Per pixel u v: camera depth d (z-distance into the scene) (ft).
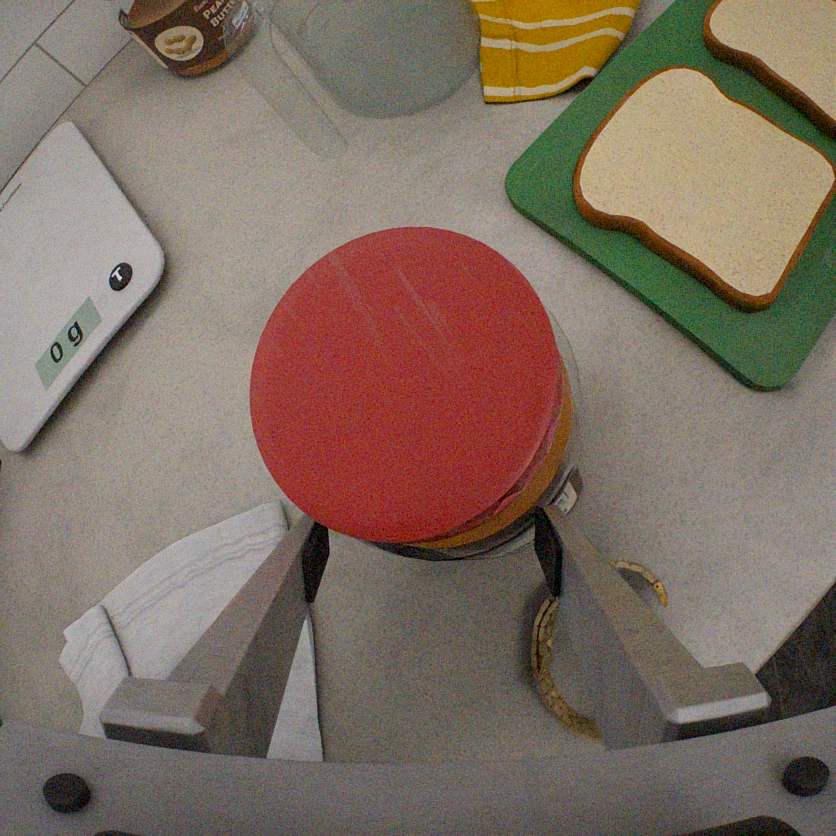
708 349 0.893
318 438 0.571
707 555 0.864
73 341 1.187
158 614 1.072
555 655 0.898
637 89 0.938
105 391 1.212
